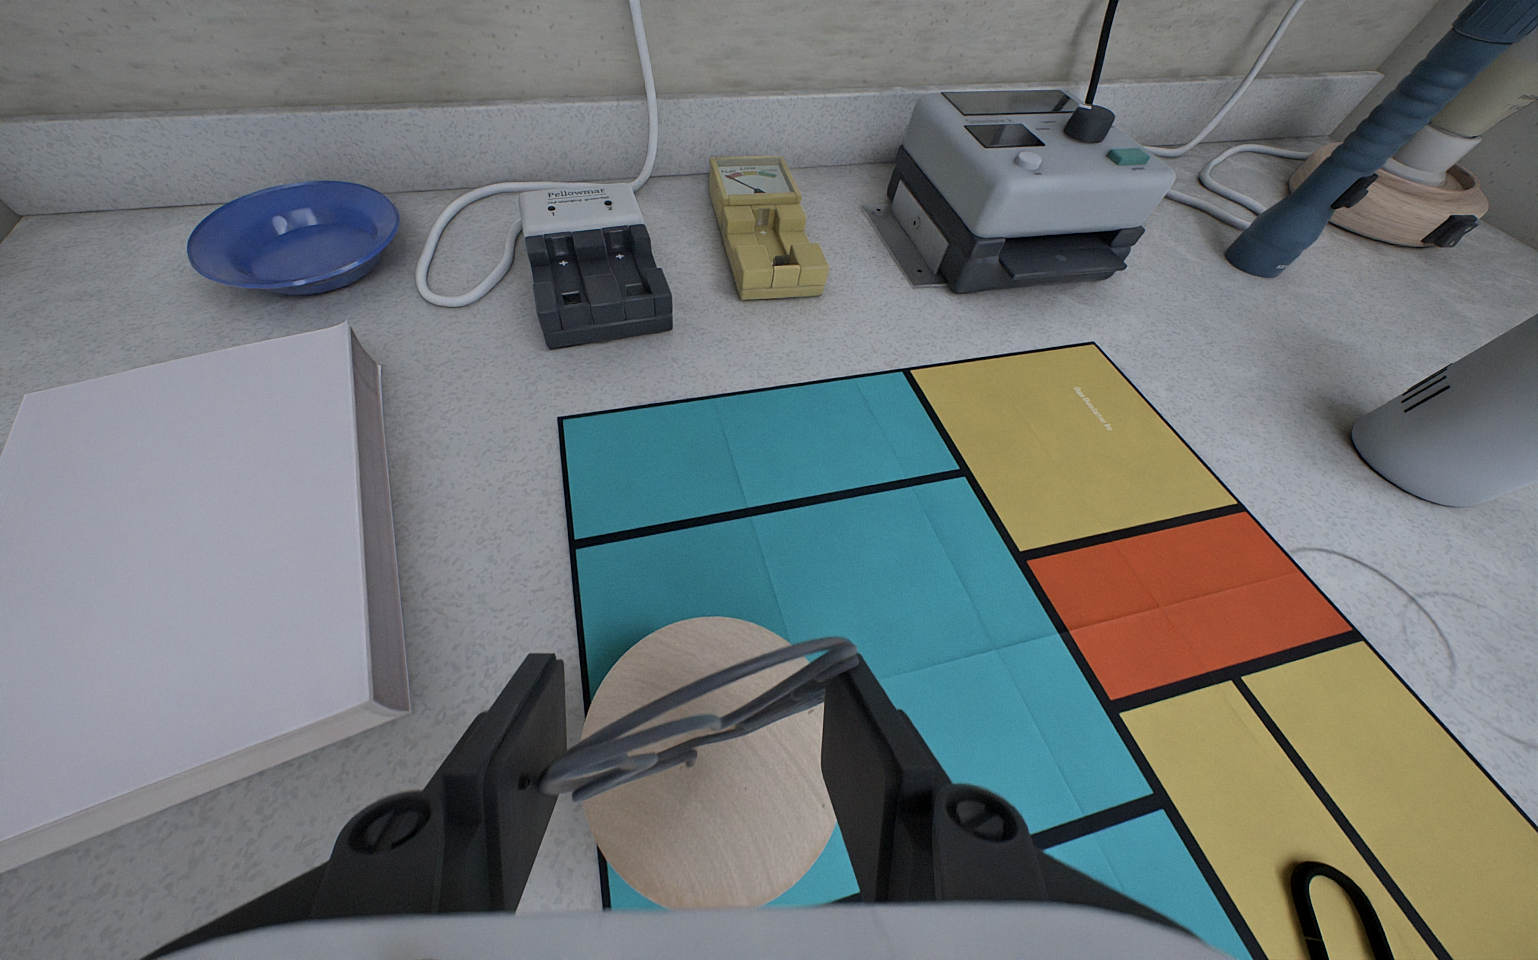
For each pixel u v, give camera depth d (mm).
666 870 134
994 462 255
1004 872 63
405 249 324
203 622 166
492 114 333
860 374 284
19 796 140
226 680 157
